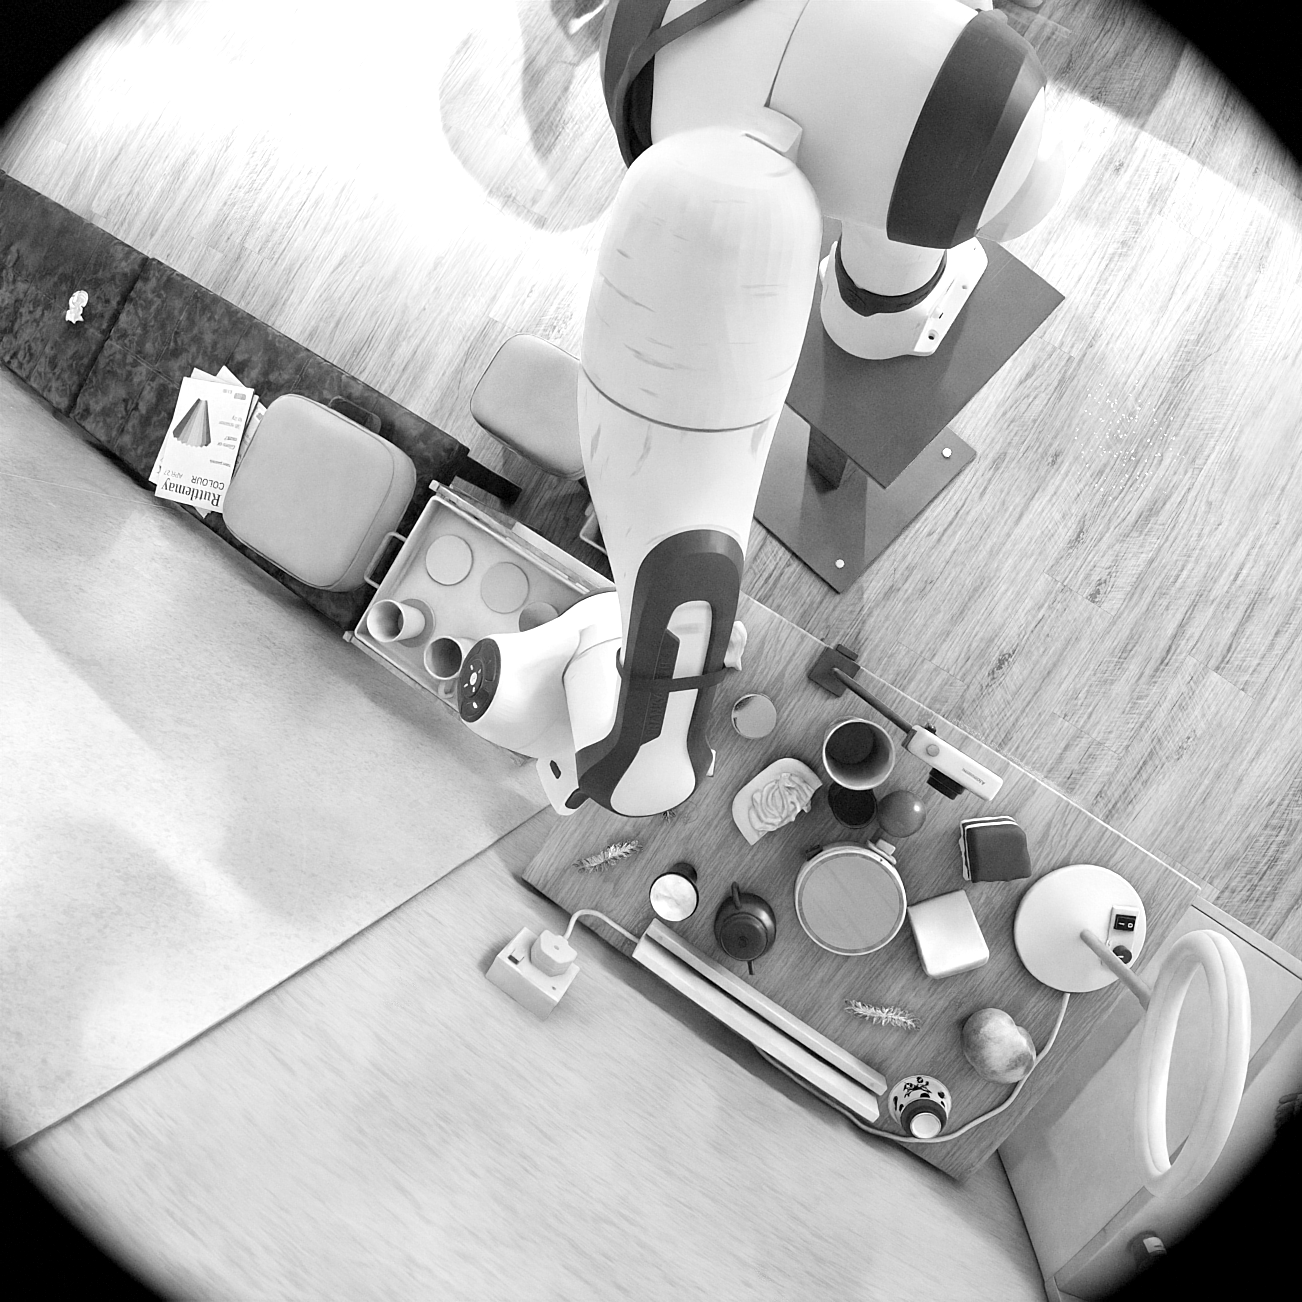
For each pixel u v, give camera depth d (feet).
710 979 3.040
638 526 1.194
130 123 7.075
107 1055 1.436
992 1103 2.860
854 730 3.004
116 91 7.175
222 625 3.929
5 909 1.581
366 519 4.382
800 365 2.954
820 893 2.903
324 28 6.507
